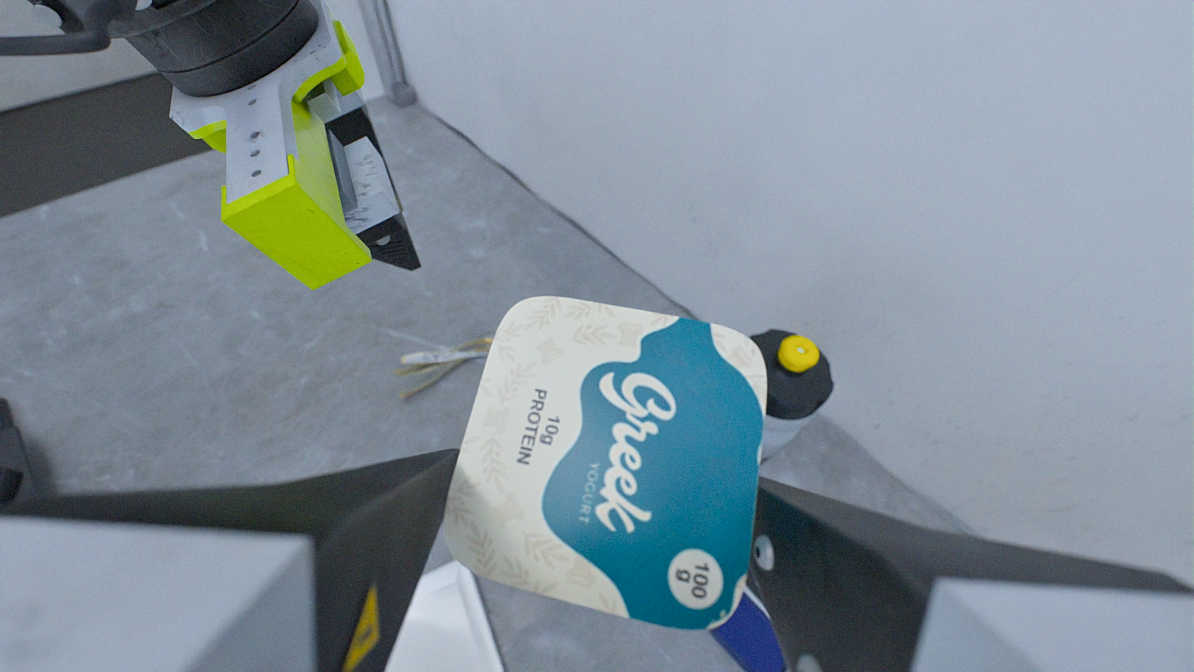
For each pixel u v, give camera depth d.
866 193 0.328
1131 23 0.203
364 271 0.558
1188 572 0.309
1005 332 0.313
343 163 0.165
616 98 0.455
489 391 0.100
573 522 0.090
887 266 0.343
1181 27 0.195
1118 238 0.247
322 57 0.149
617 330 0.102
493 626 0.356
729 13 0.328
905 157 0.298
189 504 0.052
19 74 1.846
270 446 0.426
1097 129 0.228
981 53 0.246
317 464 0.419
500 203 0.649
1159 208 0.230
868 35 0.278
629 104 0.446
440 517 0.092
